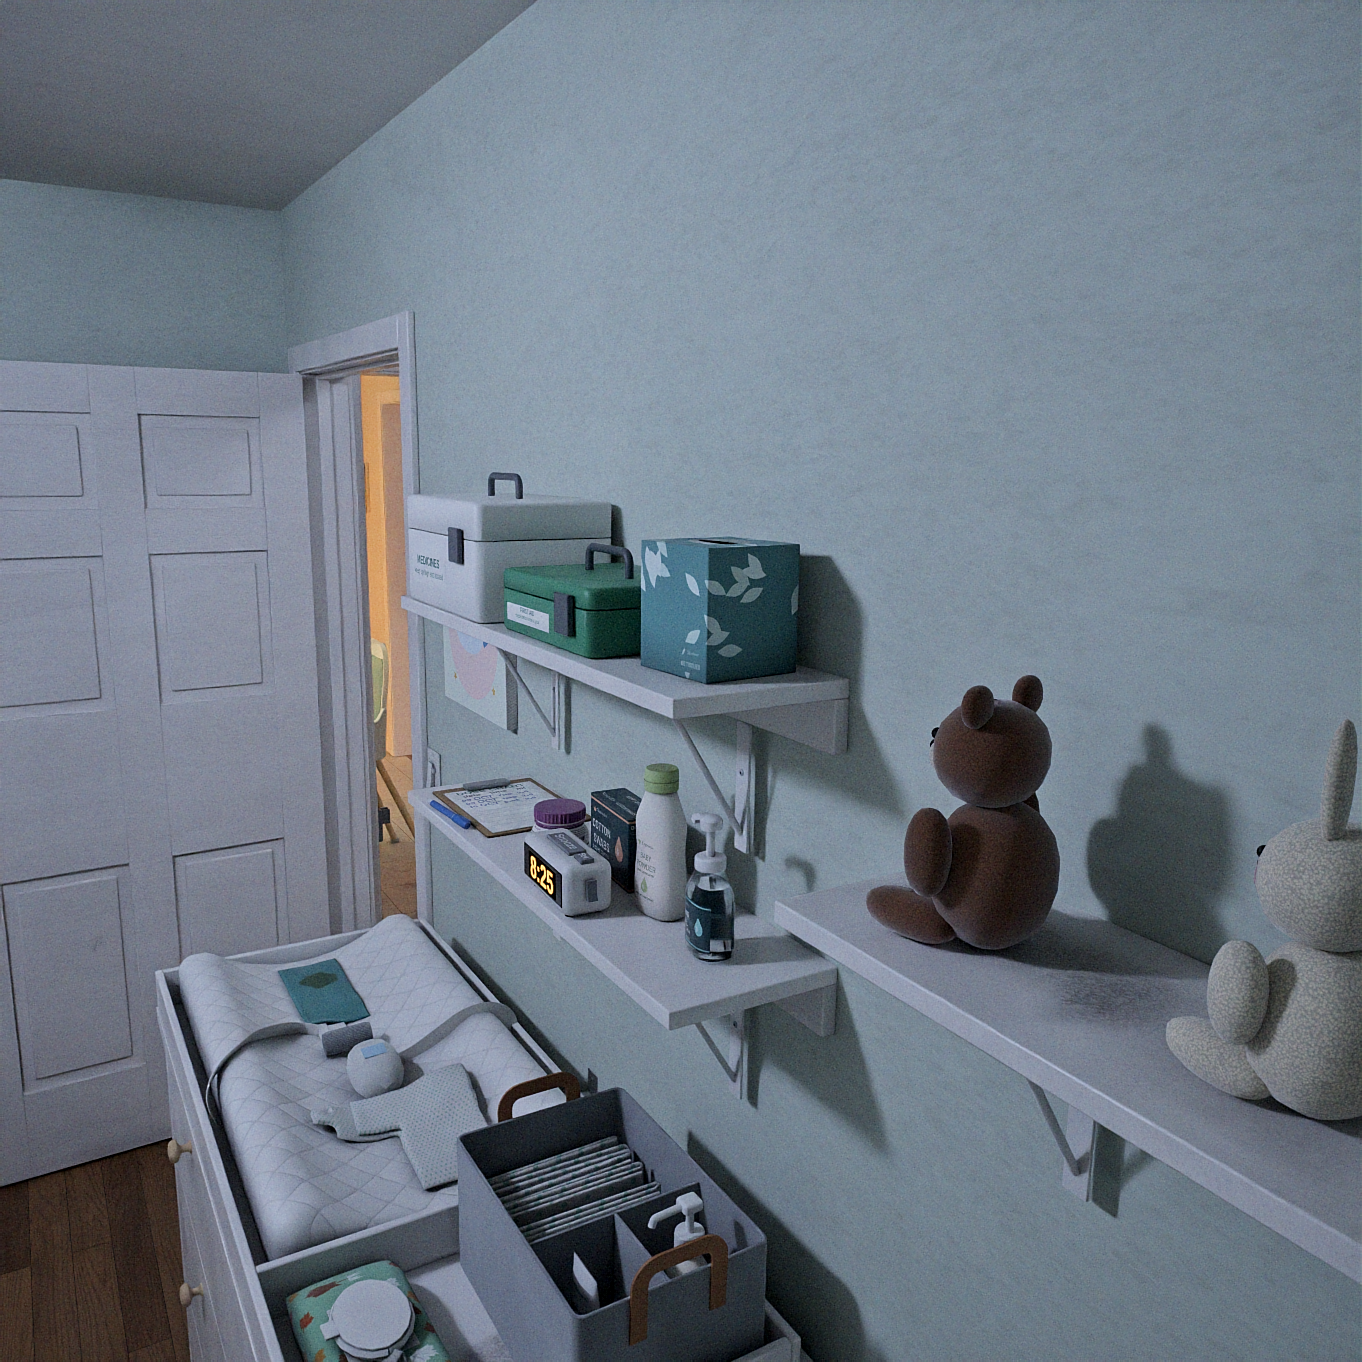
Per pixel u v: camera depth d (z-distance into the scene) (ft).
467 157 5.968
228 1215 4.359
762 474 3.910
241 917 10.000
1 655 8.657
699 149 4.069
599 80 4.661
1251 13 2.295
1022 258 2.853
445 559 4.855
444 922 7.486
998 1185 3.220
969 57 2.945
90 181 8.727
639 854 4.167
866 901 2.766
